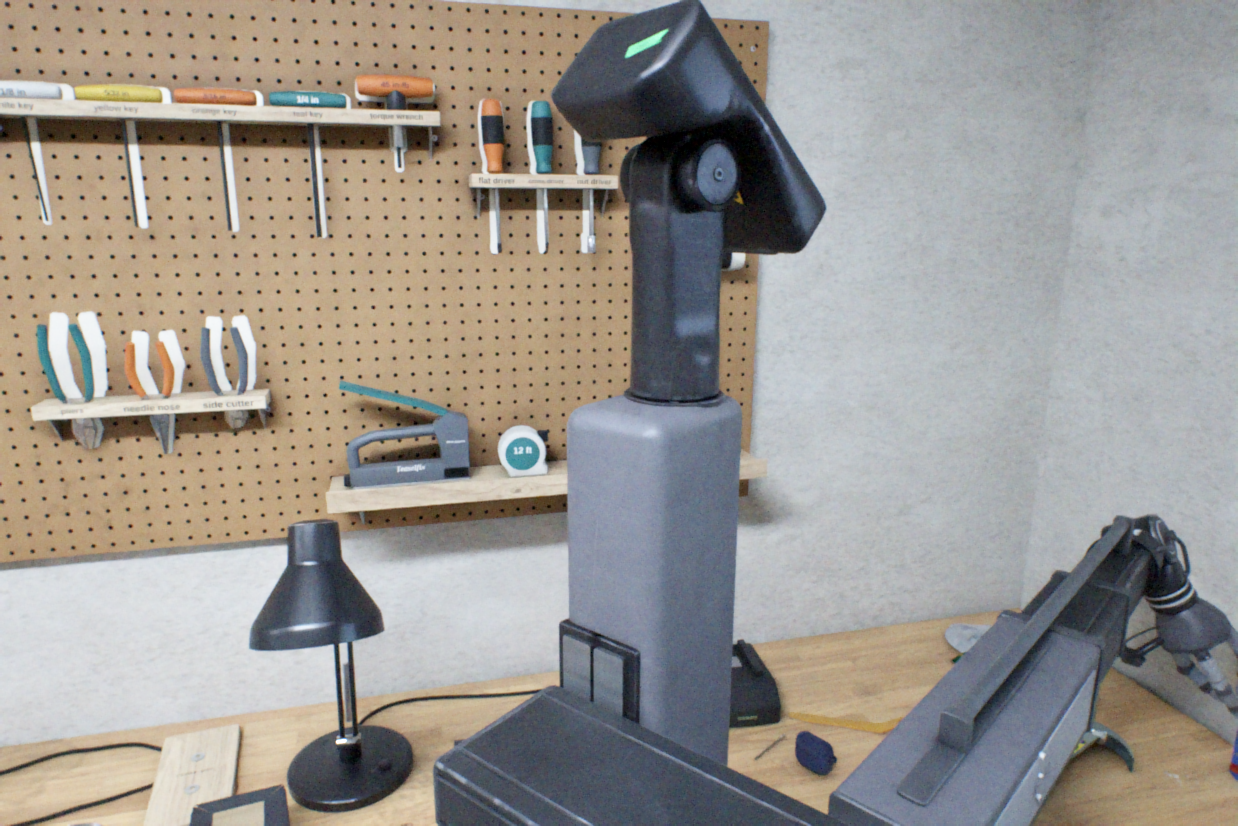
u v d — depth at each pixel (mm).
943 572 1586
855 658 1444
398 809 1078
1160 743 1215
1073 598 880
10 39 1005
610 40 492
